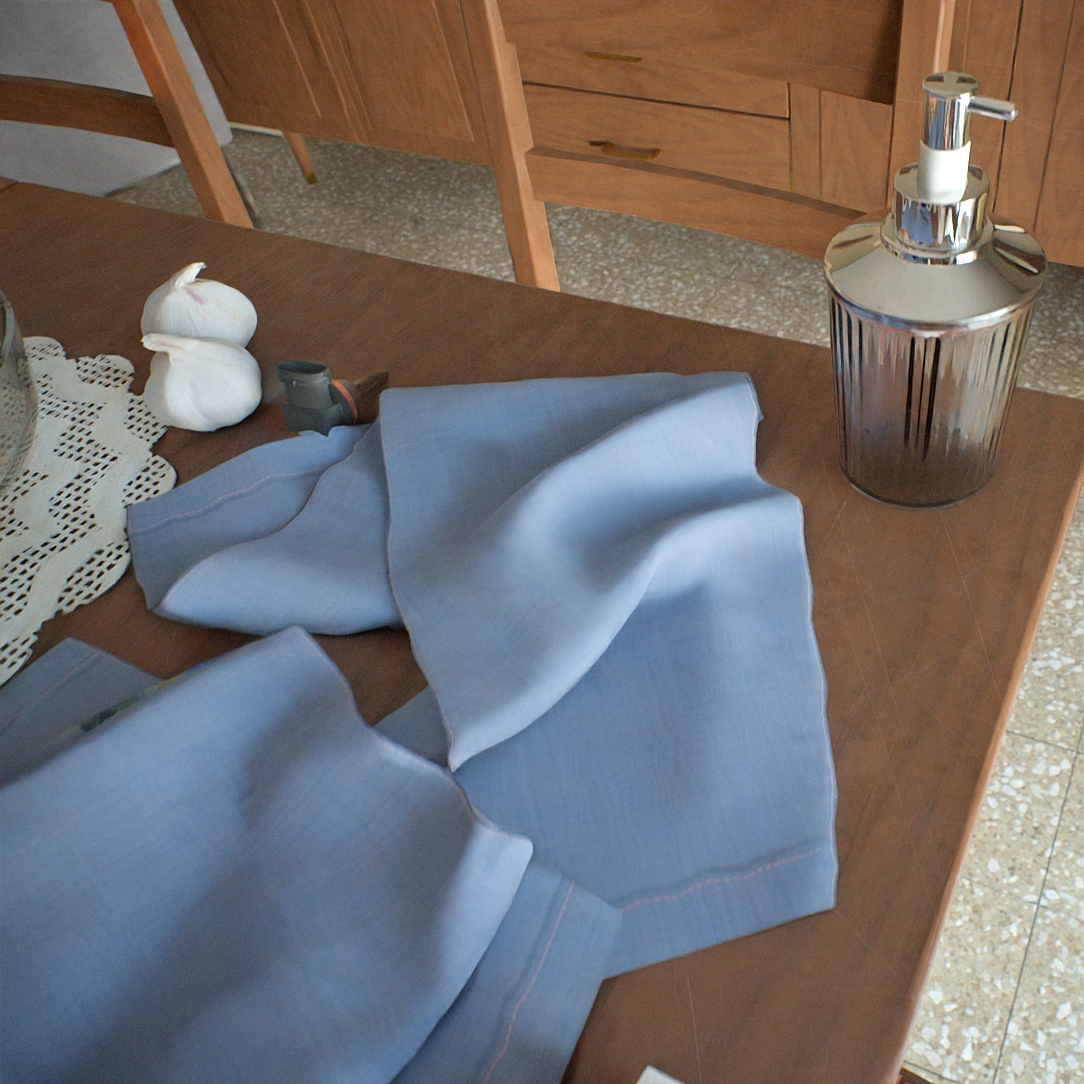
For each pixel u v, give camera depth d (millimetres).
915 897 315
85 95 978
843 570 407
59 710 373
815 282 1877
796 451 457
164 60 897
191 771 334
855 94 694
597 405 455
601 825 333
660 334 522
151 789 327
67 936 304
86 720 352
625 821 333
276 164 2292
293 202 2169
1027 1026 985
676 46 739
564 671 356
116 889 313
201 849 324
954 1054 971
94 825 318
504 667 359
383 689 377
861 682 370
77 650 393
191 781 333
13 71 1453
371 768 317
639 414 458
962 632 384
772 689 365
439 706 343
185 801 330
